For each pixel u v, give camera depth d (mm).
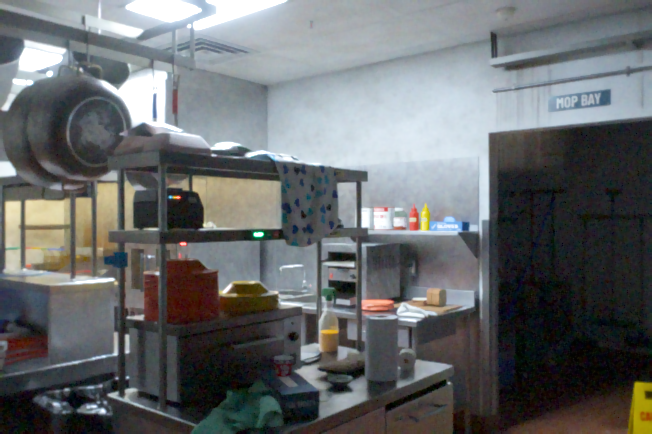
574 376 5636
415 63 4488
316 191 2417
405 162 4539
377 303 3984
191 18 2684
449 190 4302
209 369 1997
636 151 6141
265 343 2133
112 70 2776
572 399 4956
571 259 6556
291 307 2306
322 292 2743
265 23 3763
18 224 7302
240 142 5234
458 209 4256
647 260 6077
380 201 4686
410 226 4248
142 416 1913
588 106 3693
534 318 5799
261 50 4361
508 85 4025
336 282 4384
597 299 6384
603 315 6346
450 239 4297
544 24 3797
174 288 1984
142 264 5225
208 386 1994
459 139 4256
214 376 2013
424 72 4438
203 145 2009
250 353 2141
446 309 3882
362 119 4803
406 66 4538
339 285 4411
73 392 2354
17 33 2208
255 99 5375
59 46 2330
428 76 4417
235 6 3467
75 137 2165
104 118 2254
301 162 2368
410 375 2286
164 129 2069
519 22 3758
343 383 2121
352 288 4344
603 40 3490
